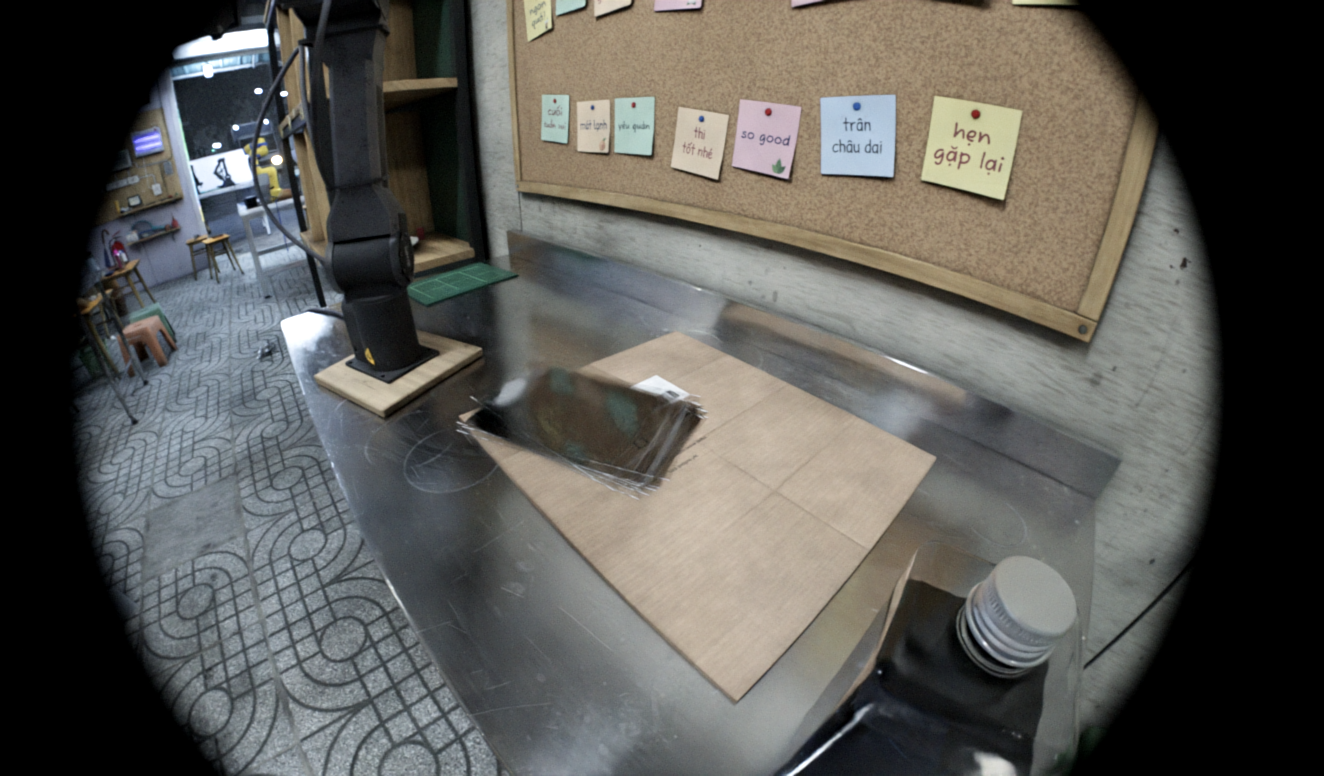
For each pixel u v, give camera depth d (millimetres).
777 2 371
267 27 935
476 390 473
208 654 823
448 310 663
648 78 520
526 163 771
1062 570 263
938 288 394
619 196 633
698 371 504
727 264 568
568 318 634
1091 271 275
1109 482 317
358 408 439
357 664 896
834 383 495
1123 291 269
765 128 444
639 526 317
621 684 223
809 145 420
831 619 254
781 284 523
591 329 603
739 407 446
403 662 921
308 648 906
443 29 781
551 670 228
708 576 281
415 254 952
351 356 514
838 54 357
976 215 333
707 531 314
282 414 1756
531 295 712
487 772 732
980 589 101
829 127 396
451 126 893
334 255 405
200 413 1731
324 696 811
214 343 2404
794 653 237
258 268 2976
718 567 287
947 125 319
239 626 912
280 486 1382
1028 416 354
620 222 677
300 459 1513
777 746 191
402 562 284
